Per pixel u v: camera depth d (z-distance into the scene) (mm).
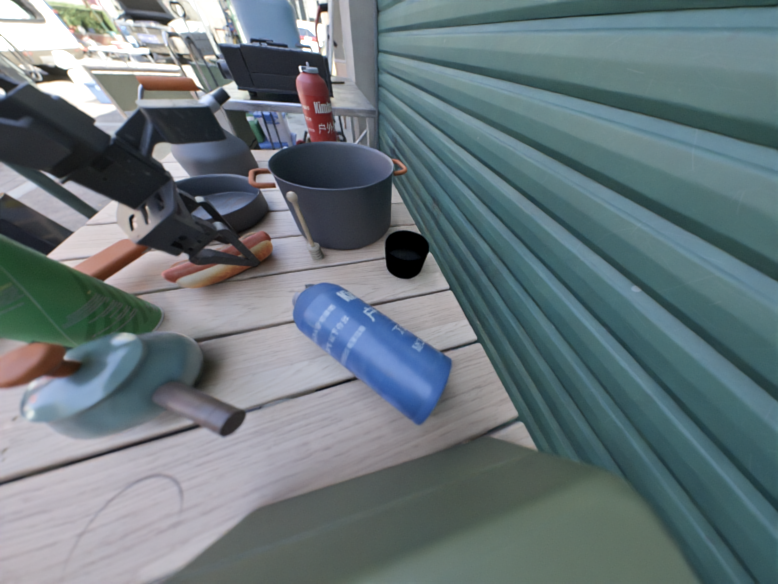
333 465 153
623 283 258
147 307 199
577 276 306
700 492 215
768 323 162
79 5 6230
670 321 223
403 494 102
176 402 127
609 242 260
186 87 323
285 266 277
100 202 1338
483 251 525
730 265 179
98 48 2593
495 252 485
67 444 144
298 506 118
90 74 987
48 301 136
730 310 179
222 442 155
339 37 2823
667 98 193
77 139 120
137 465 141
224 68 473
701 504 216
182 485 138
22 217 654
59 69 3512
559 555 63
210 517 130
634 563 63
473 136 482
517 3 319
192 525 127
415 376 141
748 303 170
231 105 485
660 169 205
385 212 303
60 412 109
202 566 80
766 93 146
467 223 585
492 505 76
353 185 388
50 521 121
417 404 137
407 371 143
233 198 365
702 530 221
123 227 153
